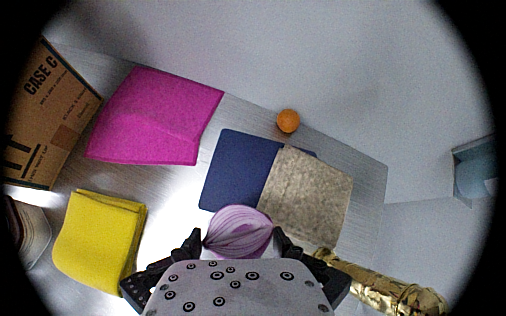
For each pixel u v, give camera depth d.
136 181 0.305
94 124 0.324
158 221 0.290
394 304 0.119
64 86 0.236
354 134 0.335
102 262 0.229
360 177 0.357
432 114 0.202
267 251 0.297
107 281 0.215
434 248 0.341
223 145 0.339
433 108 0.193
